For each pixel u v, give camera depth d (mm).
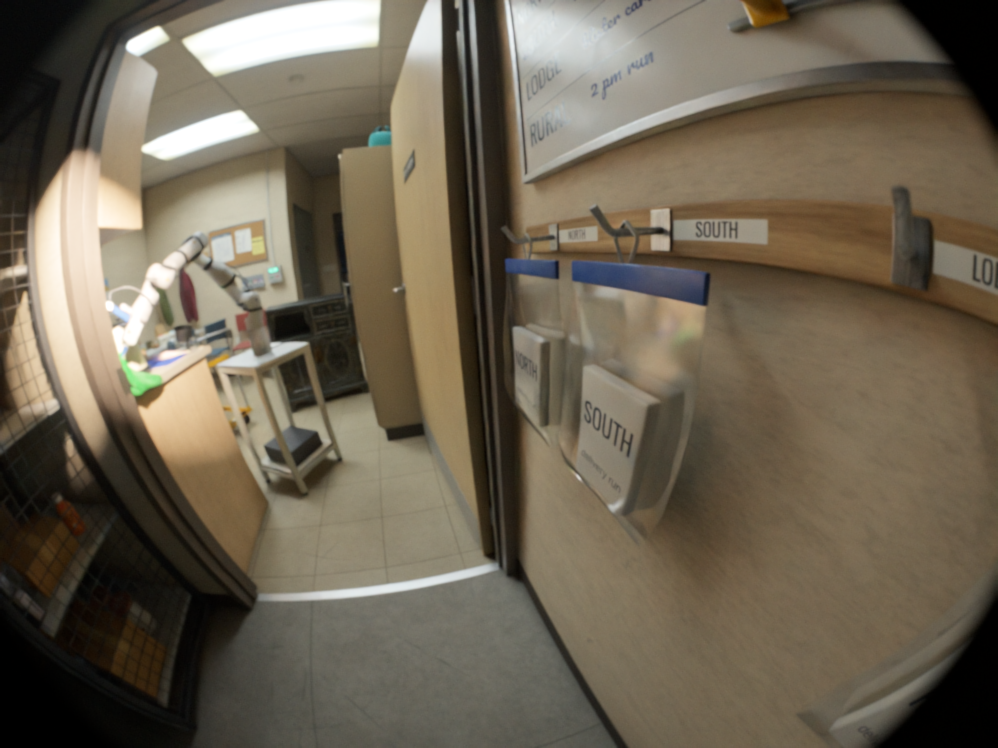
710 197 201
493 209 589
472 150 576
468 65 493
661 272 208
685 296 192
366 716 463
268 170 2690
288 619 757
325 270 4690
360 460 1771
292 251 3207
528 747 389
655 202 260
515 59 381
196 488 810
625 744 317
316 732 364
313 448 1601
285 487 1493
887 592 60
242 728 276
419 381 1691
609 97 246
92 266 366
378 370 1804
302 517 1290
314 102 1892
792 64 75
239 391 2847
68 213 244
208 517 822
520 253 594
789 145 119
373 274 1616
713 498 244
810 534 141
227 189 2587
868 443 108
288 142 2577
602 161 313
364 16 955
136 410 545
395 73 1722
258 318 1297
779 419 179
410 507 1405
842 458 126
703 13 101
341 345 2511
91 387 394
